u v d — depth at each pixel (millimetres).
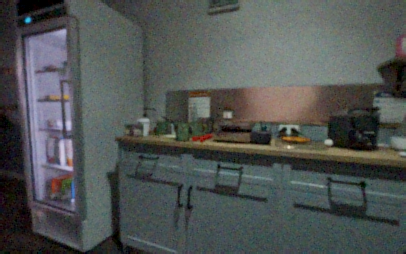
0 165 2917
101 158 1373
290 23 1320
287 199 883
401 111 1138
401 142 887
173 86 1699
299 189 861
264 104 1423
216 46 1526
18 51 1332
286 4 1320
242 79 1472
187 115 1667
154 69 1758
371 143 857
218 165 975
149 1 1718
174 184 1115
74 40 1154
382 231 767
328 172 820
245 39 1439
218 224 1032
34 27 1247
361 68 1196
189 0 1578
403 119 1138
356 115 882
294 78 1339
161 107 1764
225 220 1015
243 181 954
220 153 986
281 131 1241
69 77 1162
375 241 779
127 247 1344
